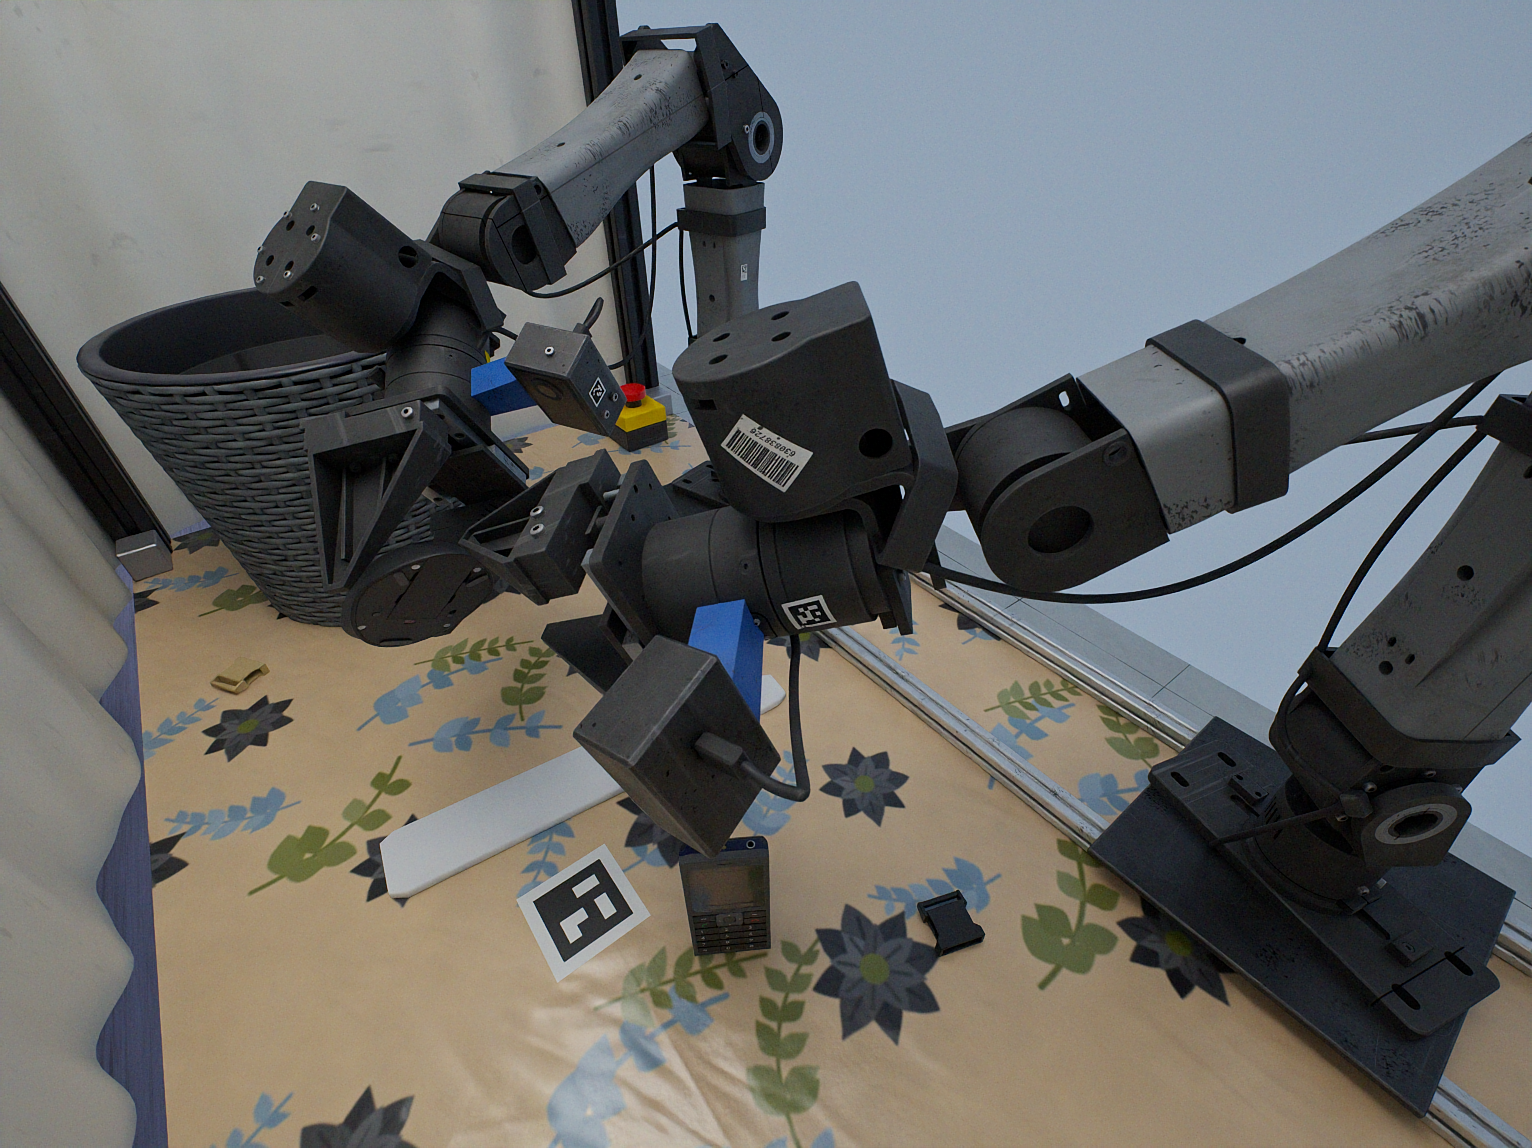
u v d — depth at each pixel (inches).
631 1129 14.47
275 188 29.42
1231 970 16.88
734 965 17.06
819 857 19.33
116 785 20.60
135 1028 23.16
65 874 17.39
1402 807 13.52
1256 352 9.04
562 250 18.74
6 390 25.72
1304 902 16.60
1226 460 9.18
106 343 22.91
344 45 28.47
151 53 25.26
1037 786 20.21
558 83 34.18
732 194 23.37
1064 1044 15.65
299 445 21.98
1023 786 20.39
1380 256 9.03
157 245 27.95
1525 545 11.08
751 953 17.28
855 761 21.94
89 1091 13.72
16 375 25.73
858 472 9.57
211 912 18.22
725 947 17.00
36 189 25.36
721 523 11.22
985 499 10.17
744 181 23.69
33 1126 12.26
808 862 19.21
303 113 28.73
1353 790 13.94
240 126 27.79
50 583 23.04
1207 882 17.60
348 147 30.14
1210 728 21.60
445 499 18.37
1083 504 9.71
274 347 28.73
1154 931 17.64
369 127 30.21
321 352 29.75
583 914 18.09
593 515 11.82
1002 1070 15.26
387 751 22.40
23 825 16.96
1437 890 17.40
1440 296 8.09
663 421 39.59
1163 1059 15.40
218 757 22.26
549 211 18.02
